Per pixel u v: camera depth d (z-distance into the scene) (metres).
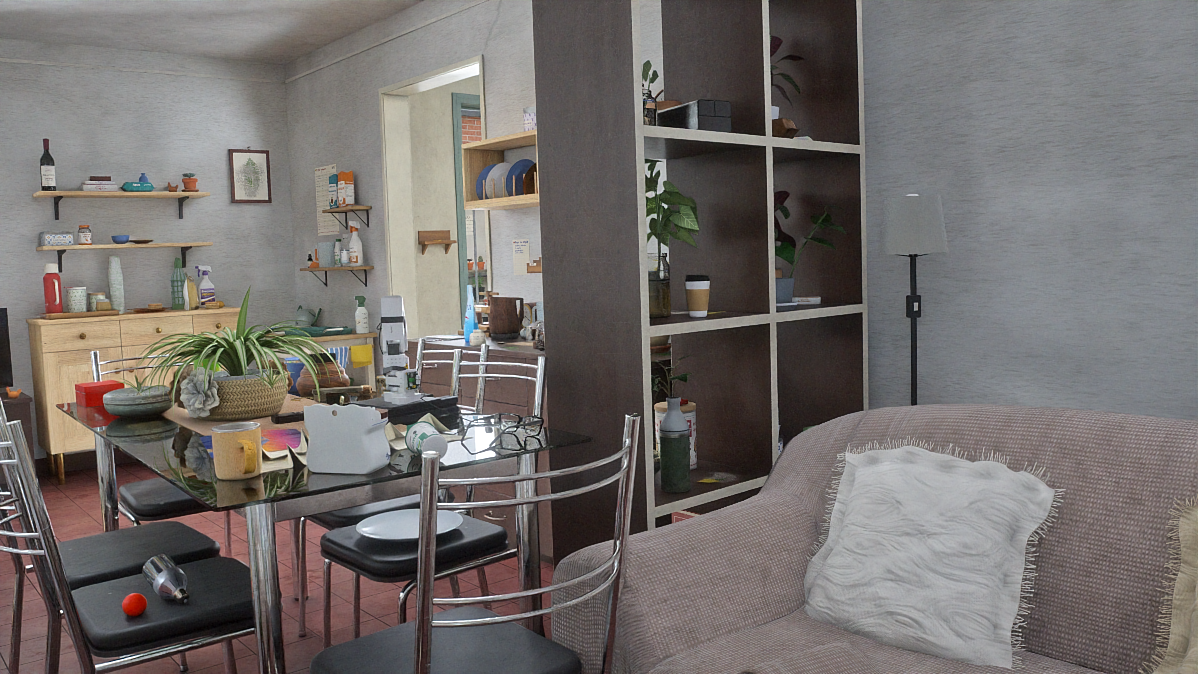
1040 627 1.566
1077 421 1.637
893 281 2.832
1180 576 1.379
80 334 4.955
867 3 2.821
